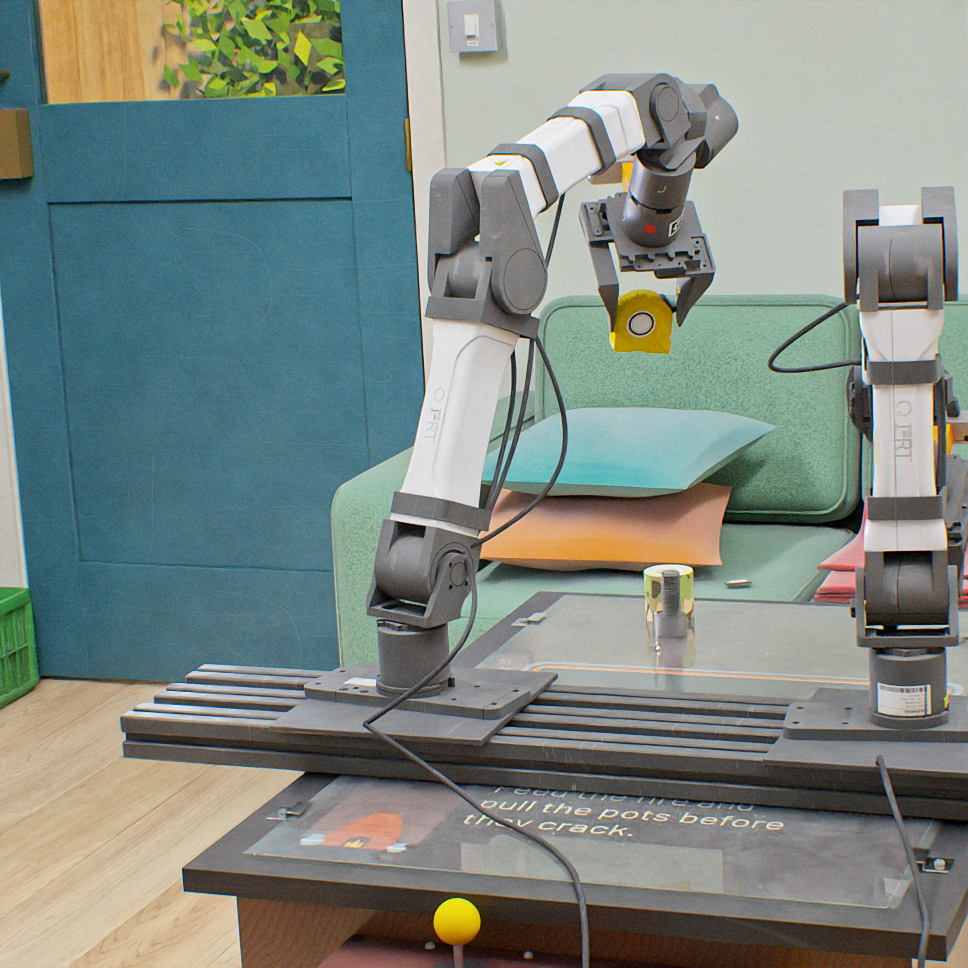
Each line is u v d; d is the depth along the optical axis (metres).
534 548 3.535
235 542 4.567
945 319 3.728
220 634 4.608
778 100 4.021
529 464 3.568
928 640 1.961
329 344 4.412
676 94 2.265
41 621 4.741
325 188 4.337
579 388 3.922
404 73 4.239
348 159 4.310
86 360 4.594
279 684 2.250
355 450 4.440
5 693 4.601
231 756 2.137
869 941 1.729
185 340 4.512
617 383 3.899
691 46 4.052
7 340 4.632
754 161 4.057
